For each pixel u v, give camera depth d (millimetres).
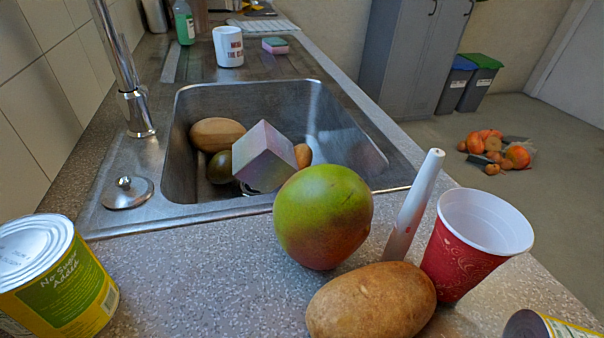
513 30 2722
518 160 1973
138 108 485
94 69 601
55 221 237
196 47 969
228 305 290
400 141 555
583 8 2610
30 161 375
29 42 405
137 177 420
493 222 281
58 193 400
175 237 352
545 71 2985
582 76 2697
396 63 2141
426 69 2245
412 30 2010
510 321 263
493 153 2040
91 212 373
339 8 2183
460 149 2187
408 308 240
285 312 287
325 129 776
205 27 1094
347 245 266
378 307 235
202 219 371
